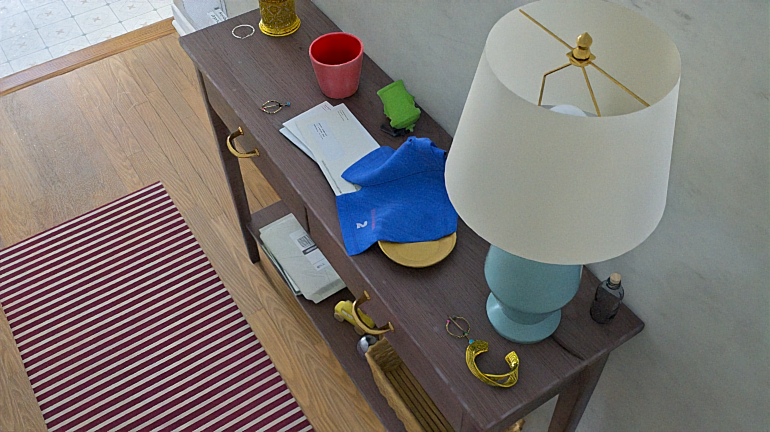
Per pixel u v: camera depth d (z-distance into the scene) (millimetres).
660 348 1141
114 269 2219
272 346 2043
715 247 943
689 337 1068
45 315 2119
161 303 2136
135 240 2289
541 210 789
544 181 766
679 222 980
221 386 1961
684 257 1002
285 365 2004
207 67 1565
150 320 2099
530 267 971
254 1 2088
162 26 3008
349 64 1413
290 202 1475
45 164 2522
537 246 821
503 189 800
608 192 768
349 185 1319
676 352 1110
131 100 2726
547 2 839
